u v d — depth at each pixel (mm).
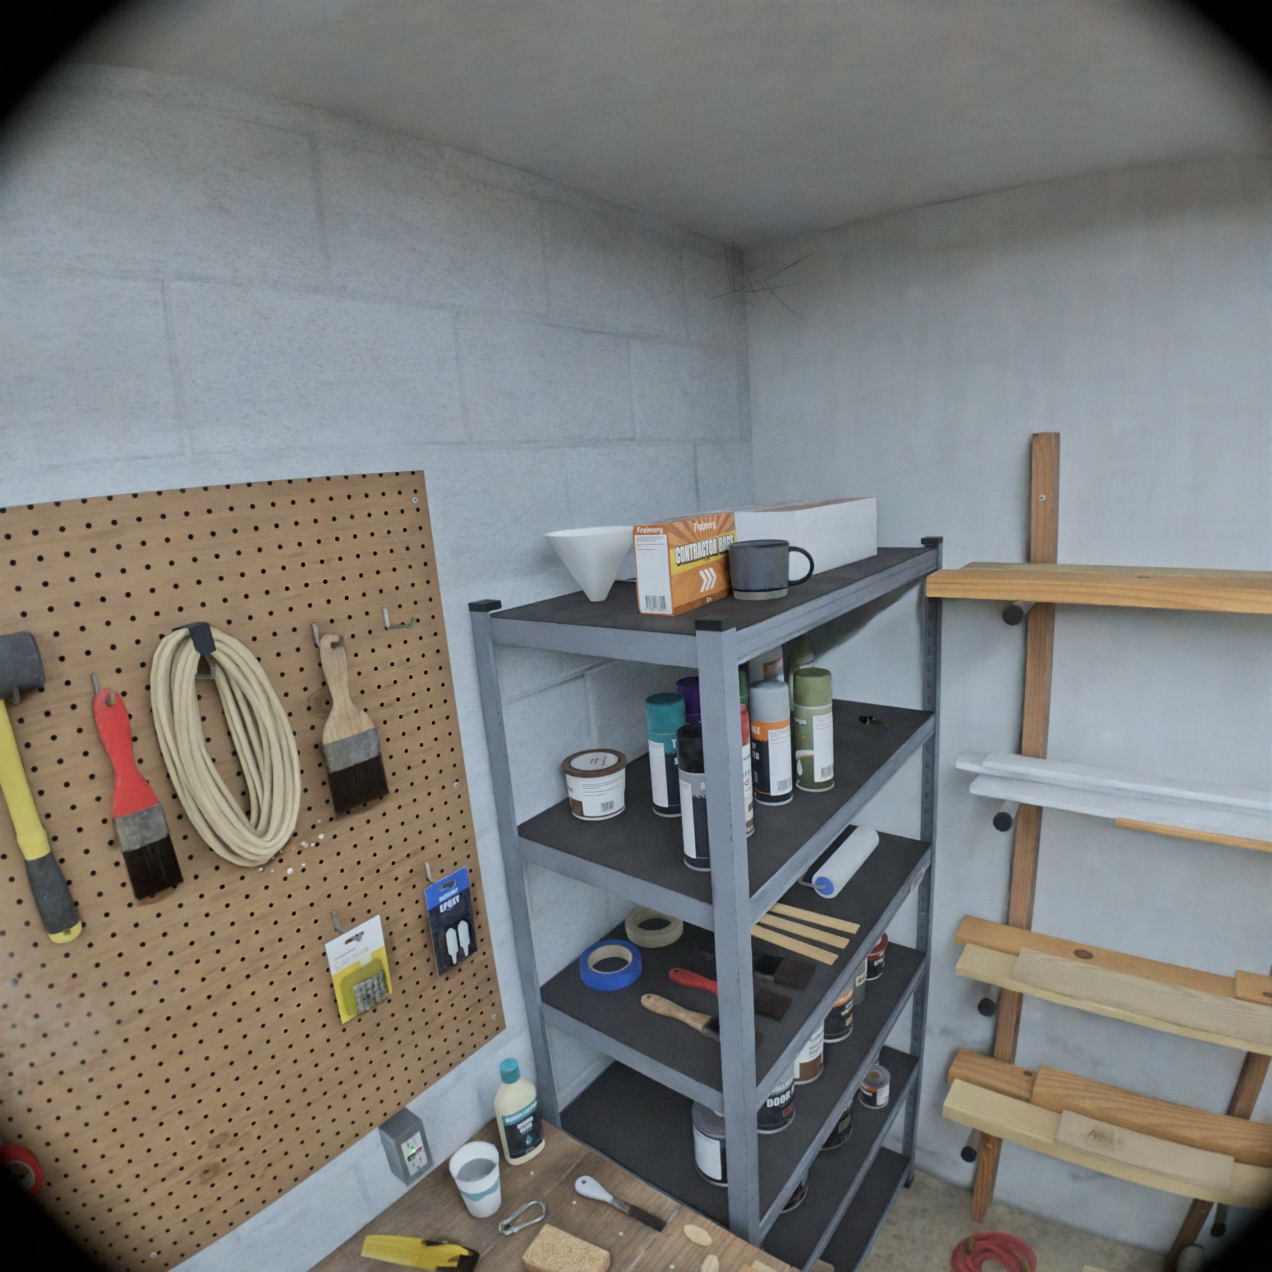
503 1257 954
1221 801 1153
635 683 1455
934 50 806
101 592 696
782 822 1136
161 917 760
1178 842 1365
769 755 1176
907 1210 1804
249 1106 846
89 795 697
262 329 822
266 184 802
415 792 1031
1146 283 1196
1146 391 1240
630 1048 1110
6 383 620
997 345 1378
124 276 696
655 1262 938
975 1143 1433
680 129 1013
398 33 705
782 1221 1383
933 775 1617
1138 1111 1357
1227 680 1258
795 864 1036
